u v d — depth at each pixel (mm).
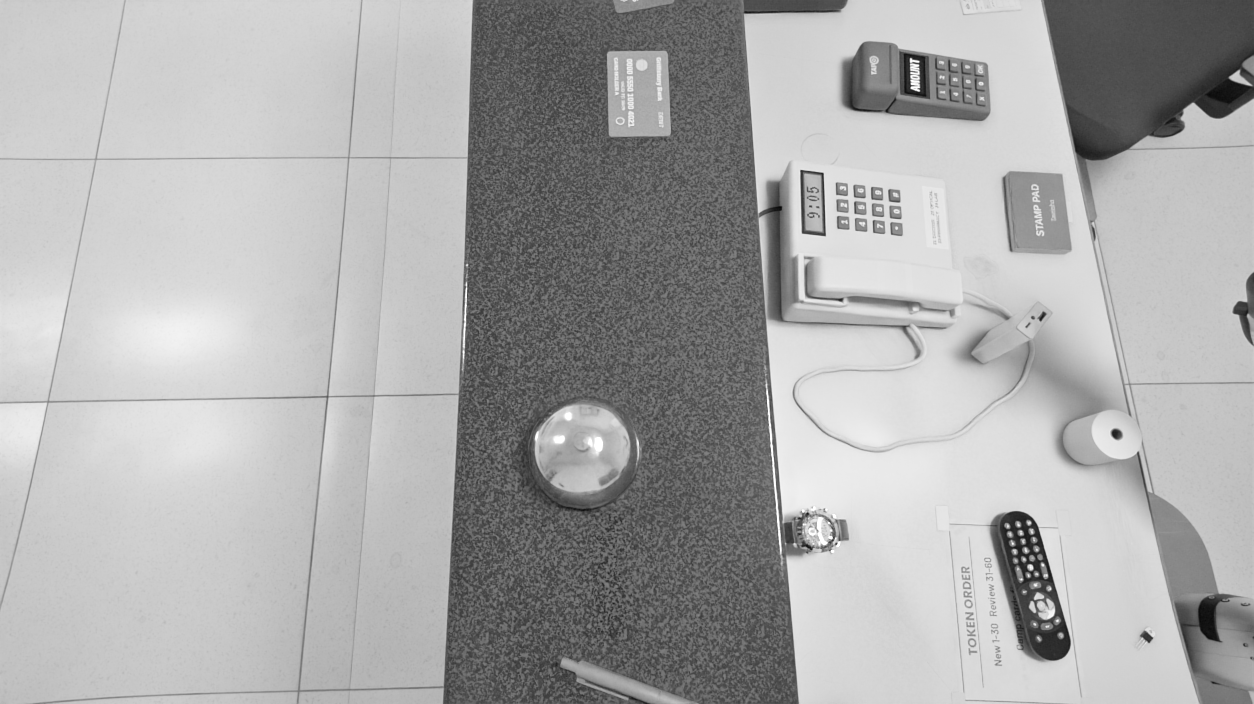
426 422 1671
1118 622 851
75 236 1785
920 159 1013
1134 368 1727
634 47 681
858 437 906
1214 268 1798
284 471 1638
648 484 571
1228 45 1443
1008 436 909
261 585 1572
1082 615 853
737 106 665
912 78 1009
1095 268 972
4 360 1699
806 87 1043
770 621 545
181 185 1826
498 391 590
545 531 561
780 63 1053
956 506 885
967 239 981
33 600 1560
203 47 1935
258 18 1962
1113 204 1843
